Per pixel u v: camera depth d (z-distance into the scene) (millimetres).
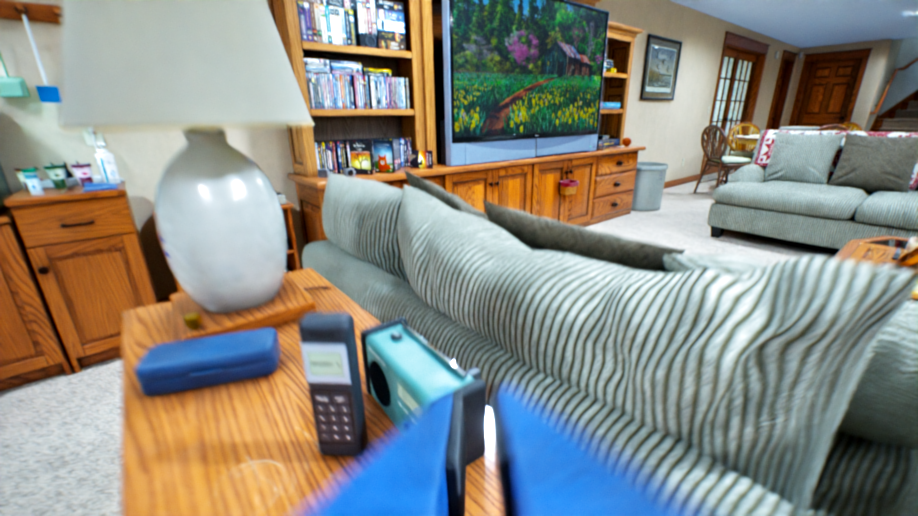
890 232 2632
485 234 766
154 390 493
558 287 575
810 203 2894
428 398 360
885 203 2630
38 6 1655
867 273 376
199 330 594
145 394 494
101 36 449
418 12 2446
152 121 462
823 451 470
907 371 541
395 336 453
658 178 4362
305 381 524
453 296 690
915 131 7876
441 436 68
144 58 455
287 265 2482
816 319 376
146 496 365
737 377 427
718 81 6069
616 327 493
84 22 452
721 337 411
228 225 586
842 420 675
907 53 8304
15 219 1489
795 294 407
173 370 492
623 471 51
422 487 51
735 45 6121
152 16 454
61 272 1609
